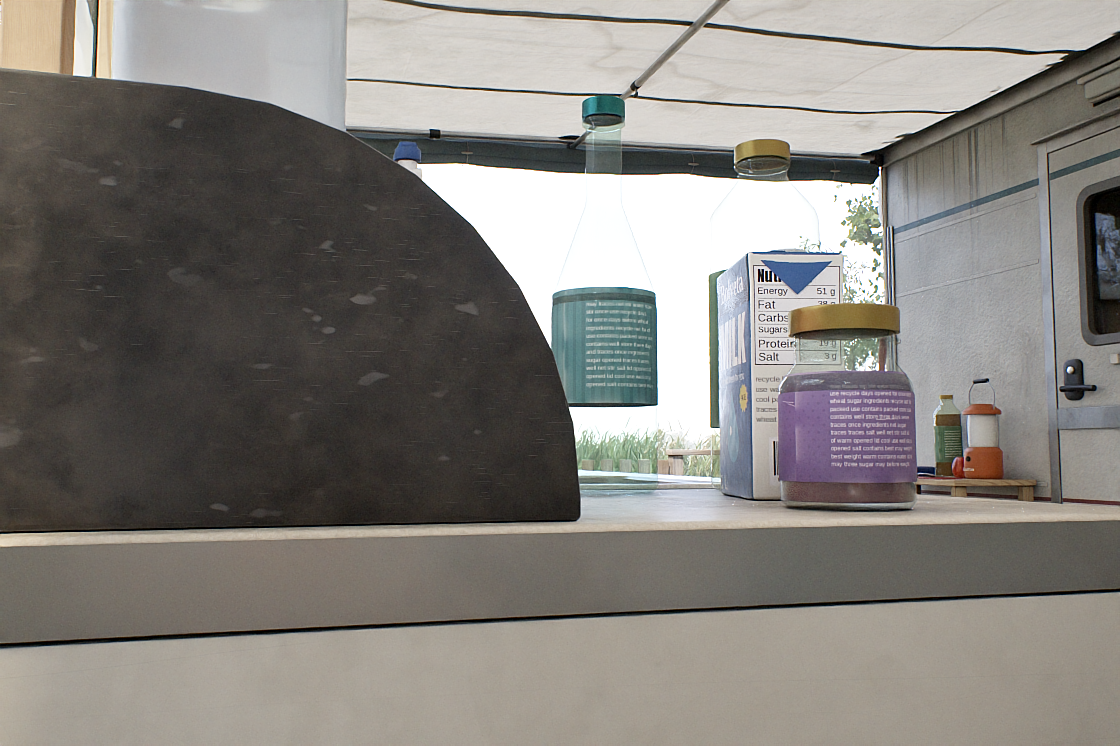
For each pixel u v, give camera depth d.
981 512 0.495
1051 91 3.012
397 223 0.414
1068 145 2.937
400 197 0.415
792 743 0.429
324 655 0.376
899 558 0.450
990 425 3.062
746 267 0.624
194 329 0.387
